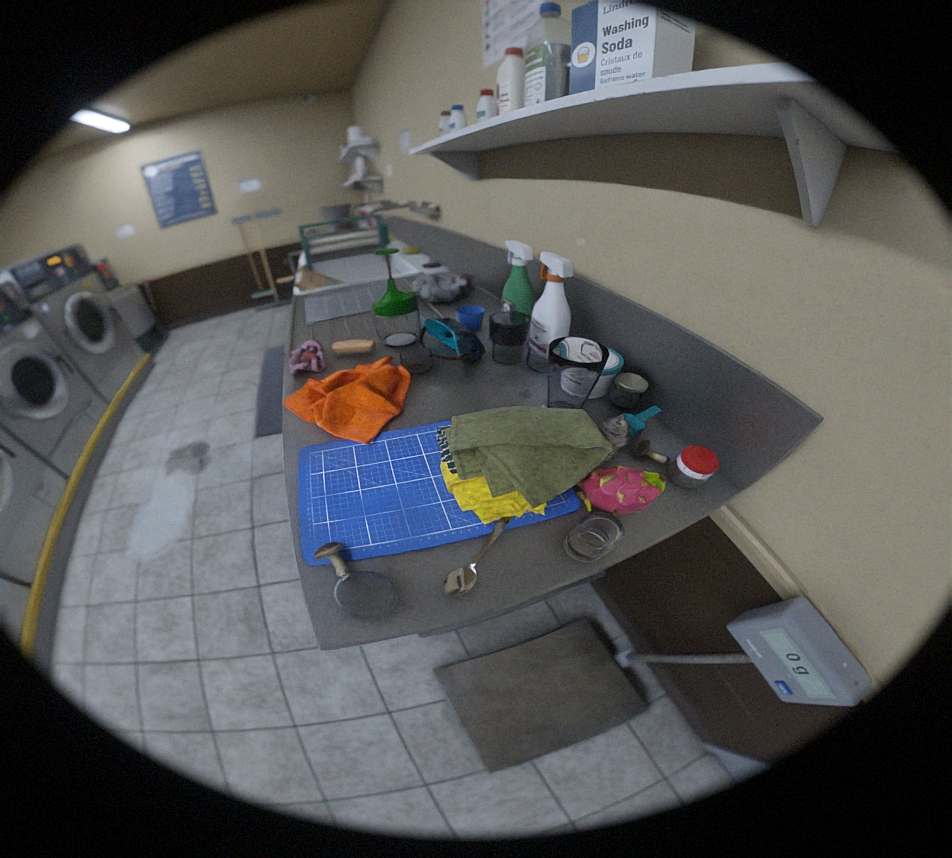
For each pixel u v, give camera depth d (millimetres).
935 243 115
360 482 466
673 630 651
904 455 199
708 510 410
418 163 1186
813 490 318
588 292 631
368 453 511
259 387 2042
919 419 179
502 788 454
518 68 329
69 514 1066
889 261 163
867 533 240
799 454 334
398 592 340
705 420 473
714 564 513
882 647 181
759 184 244
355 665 813
